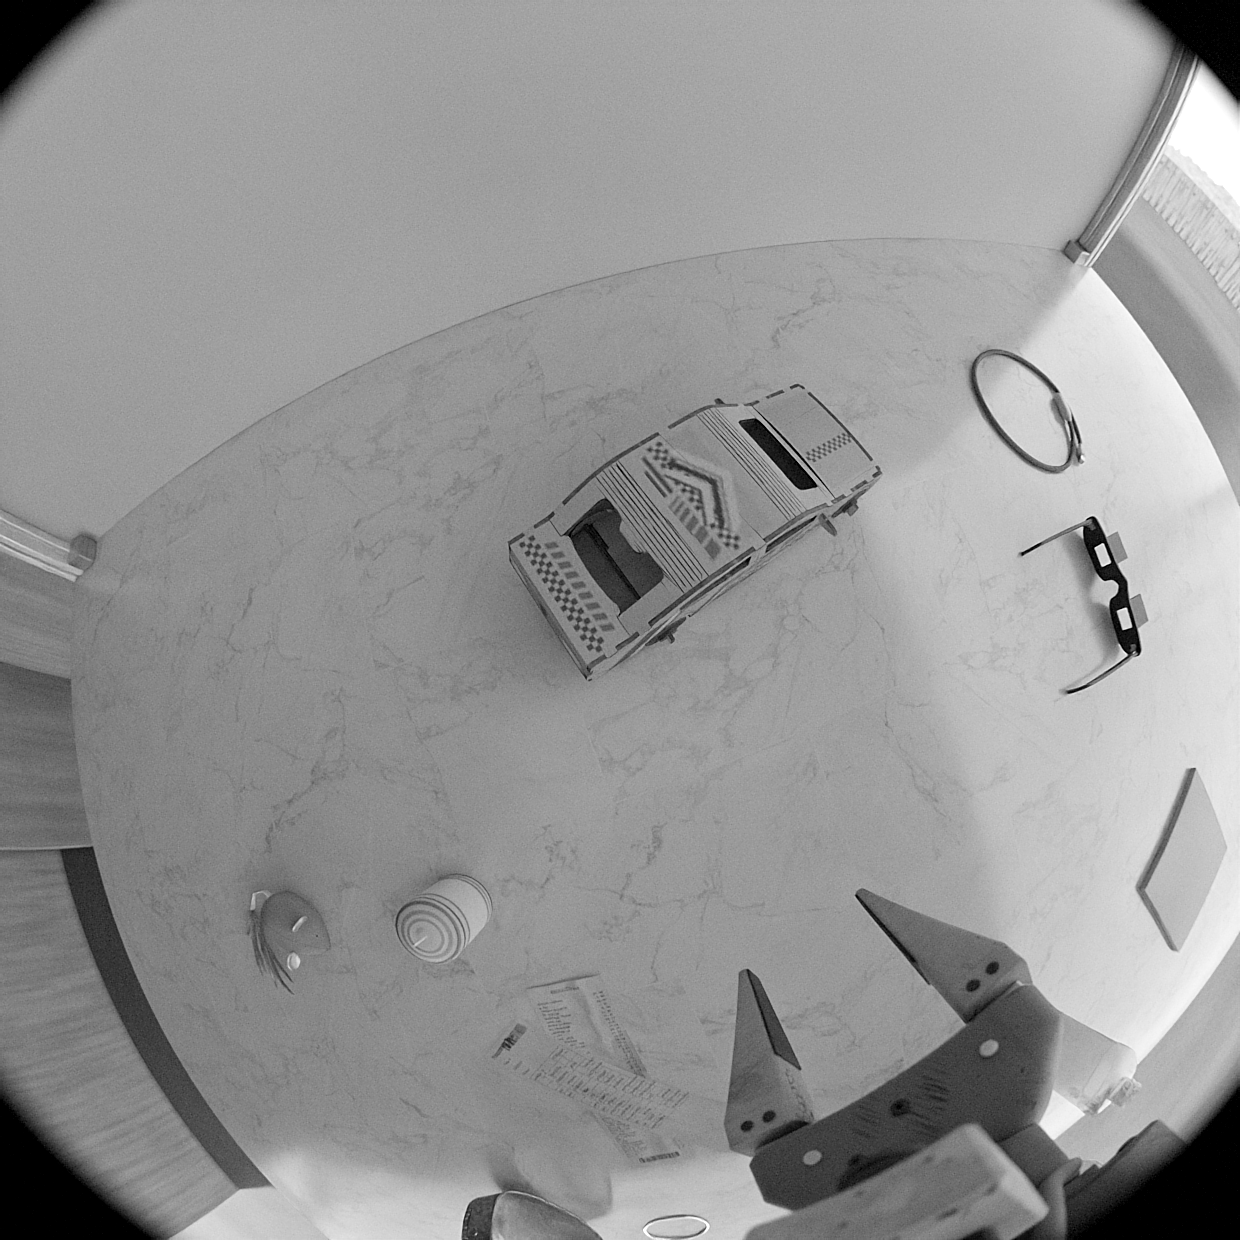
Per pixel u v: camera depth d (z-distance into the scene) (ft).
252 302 1.082
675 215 1.376
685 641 1.223
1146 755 0.986
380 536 1.358
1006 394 1.372
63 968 2.465
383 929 1.060
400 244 1.161
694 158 1.151
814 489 1.066
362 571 1.333
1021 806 1.023
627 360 1.463
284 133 0.644
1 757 2.019
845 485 1.110
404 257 1.212
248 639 1.305
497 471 1.384
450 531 1.344
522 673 1.228
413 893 1.088
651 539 0.993
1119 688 1.066
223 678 1.277
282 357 1.341
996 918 0.938
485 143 0.936
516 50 0.672
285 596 1.333
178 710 1.258
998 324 1.469
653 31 0.679
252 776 1.190
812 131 1.068
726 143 1.105
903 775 1.091
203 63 0.304
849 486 1.111
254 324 1.159
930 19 0.501
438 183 1.011
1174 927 0.706
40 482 1.021
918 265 1.567
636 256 1.523
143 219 0.597
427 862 1.111
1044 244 1.627
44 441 0.908
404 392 1.498
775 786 1.115
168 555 1.426
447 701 1.220
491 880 1.093
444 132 0.858
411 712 1.218
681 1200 0.711
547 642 1.245
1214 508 1.181
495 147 0.959
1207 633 1.048
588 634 1.018
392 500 1.387
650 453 1.034
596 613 1.028
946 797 1.062
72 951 2.906
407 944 0.840
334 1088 0.879
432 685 1.234
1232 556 1.106
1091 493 1.251
